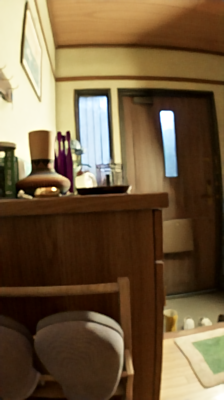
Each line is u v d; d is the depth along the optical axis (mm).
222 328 1442
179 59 2427
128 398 421
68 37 2179
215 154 2499
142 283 486
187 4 1662
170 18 1895
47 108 1816
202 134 2524
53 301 473
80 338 233
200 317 1830
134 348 487
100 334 247
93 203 465
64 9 1738
